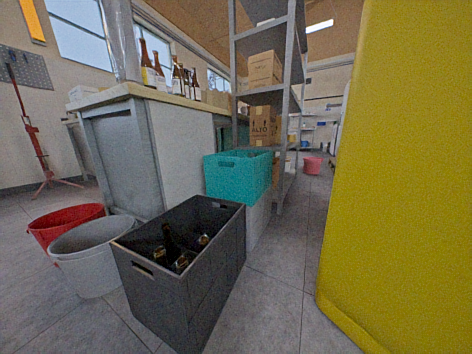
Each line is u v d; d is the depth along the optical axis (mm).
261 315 515
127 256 401
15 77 1641
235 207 686
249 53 1149
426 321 304
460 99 236
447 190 259
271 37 967
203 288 402
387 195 326
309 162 2308
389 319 355
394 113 299
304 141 5352
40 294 601
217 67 4833
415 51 266
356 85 344
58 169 2003
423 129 271
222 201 710
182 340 388
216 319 488
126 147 752
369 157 342
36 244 891
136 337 465
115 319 513
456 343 275
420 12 255
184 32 3542
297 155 2063
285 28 888
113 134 782
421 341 314
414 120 278
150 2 2788
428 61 256
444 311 281
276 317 509
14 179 1711
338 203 415
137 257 375
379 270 358
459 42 229
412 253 306
